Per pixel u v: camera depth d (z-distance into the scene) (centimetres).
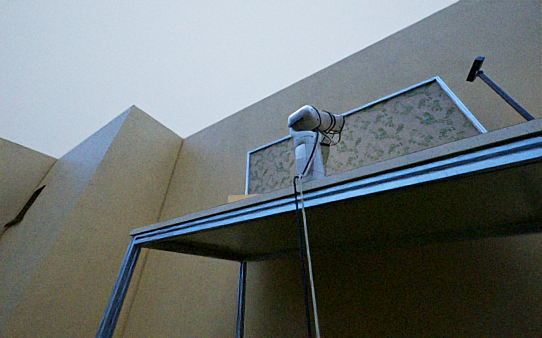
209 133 306.7
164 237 77.0
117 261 210.4
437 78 136.9
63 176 286.1
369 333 106.6
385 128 141.1
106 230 210.0
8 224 299.2
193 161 290.1
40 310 157.0
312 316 123.4
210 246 115.3
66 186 248.1
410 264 111.8
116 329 193.5
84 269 186.2
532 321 83.2
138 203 246.8
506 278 92.1
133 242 87.1
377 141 139.6
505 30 149.0
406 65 179.6
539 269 88.6
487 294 92.7
